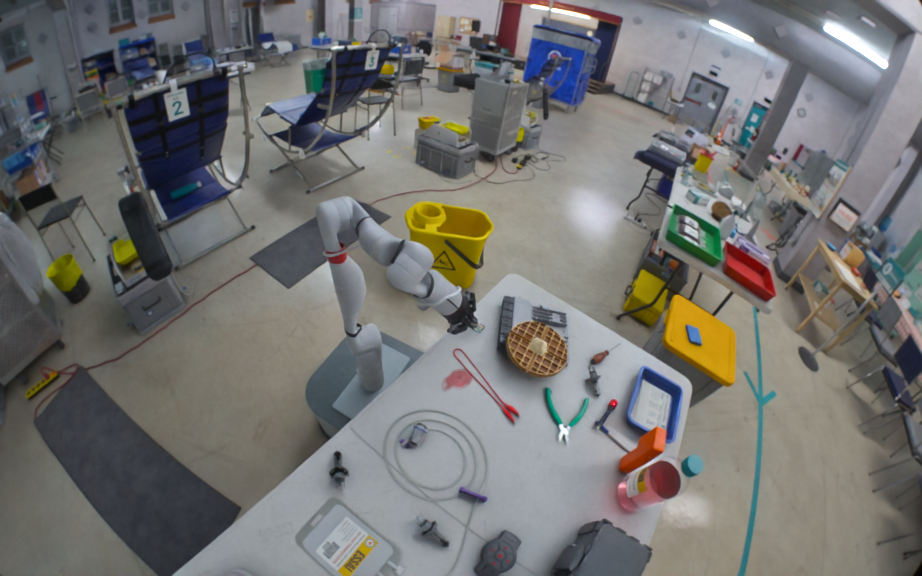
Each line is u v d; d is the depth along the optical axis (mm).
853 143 1877
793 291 2805
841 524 942
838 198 2097
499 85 2995
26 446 748
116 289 1293
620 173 4187
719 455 1393
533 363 815
